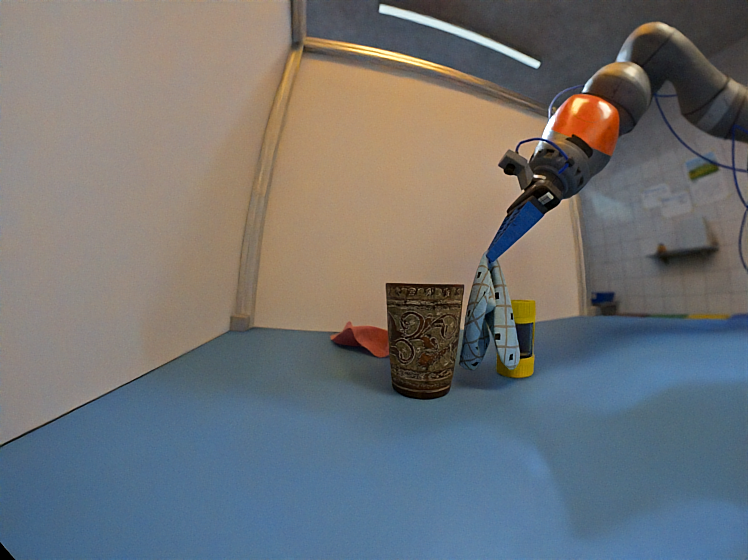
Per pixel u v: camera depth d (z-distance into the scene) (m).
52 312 0.104
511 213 0.360
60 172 0.110
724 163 1.147
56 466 0.057
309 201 0.701
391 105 0.848
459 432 0.182
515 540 0.070
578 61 1.676
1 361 0.060
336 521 0.088
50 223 0.105
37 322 0.091
